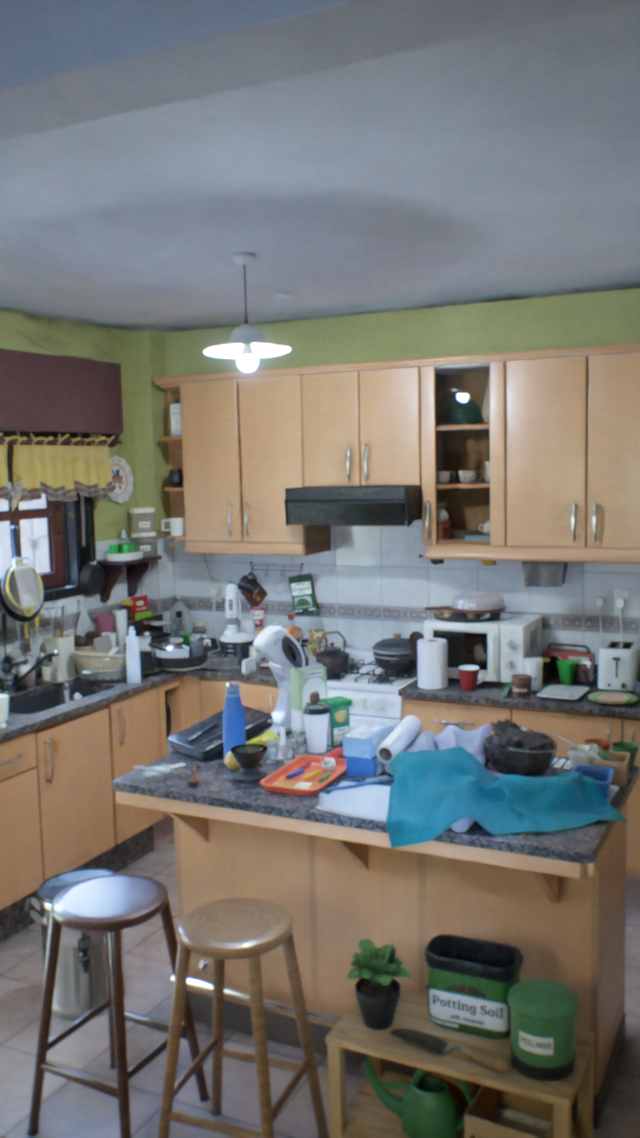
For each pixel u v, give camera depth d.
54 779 4.032
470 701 4.164
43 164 2.360
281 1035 3.156
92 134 2.156
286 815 2.744
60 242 3.174
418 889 2.888
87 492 4.765
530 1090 2.305
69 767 4.113
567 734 4.024
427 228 3.093
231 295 4.231
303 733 3.394
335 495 4.468
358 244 3.298
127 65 1.275
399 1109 2.552
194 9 1.204
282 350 3.507
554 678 4.428
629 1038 3.147
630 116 2.117
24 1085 2.975
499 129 2.182
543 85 1.930
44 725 3.942
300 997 2.627
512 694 4.141
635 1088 2.898
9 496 4.255
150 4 1.231
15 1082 2.990
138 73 1.302
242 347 3.435
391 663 4.593
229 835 3.167
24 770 3.875
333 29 1.183
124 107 1.423
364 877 2.966
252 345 3.512
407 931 2.922
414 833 2.561
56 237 3.104
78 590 4.939
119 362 5.213
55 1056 3.119
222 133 2.168
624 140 2.276
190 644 5.153
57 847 4.060
